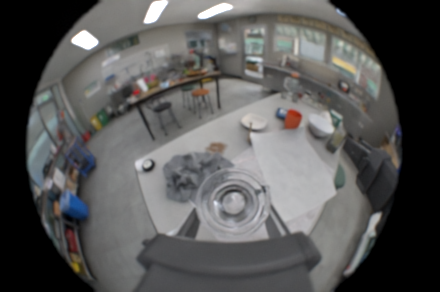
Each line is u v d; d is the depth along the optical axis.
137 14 0.802
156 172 0.459
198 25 2.713
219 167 0.434
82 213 0.697
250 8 1.312
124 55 2.121
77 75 1.207
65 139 0.792
